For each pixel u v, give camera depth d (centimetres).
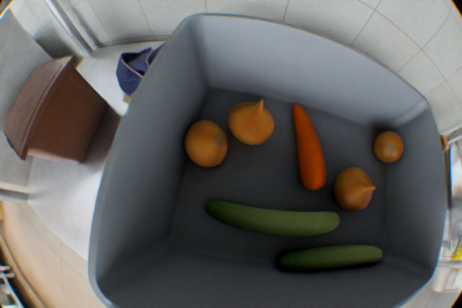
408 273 9.9
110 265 9.7
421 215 13.1
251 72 25.0
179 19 31.4
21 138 11.1
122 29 33.9
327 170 25.0
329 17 22.0
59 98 16.4
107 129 27.9
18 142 11.1
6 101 14.9
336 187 21.2
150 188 16.0
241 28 17.7
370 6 14.4
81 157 24.9
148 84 12.9
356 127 27.7
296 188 24.2
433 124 12.8
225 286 14.0
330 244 21.2
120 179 11.4
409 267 10.9
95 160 25.9
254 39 18.9
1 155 15.7
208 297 11.7
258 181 24.6
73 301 27.5
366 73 17.4
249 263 20.2
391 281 10.3
